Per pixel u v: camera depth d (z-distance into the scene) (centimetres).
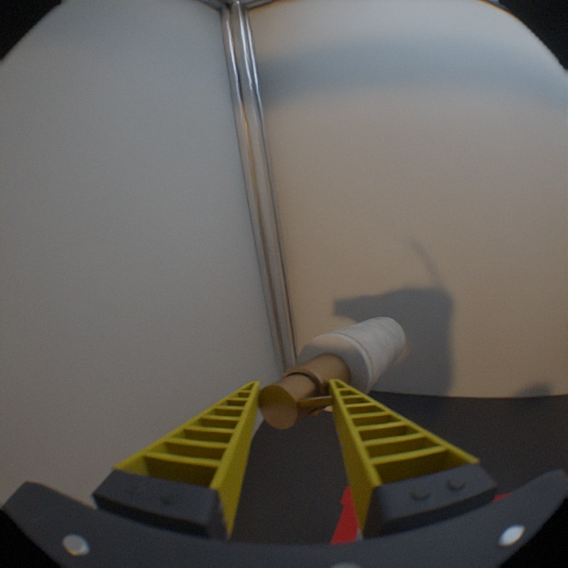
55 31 10.5
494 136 29.1
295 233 49.9
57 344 18.3
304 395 12.8
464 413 45.2
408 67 30.0
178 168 30.9
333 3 28.3
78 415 19.4
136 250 26.4
